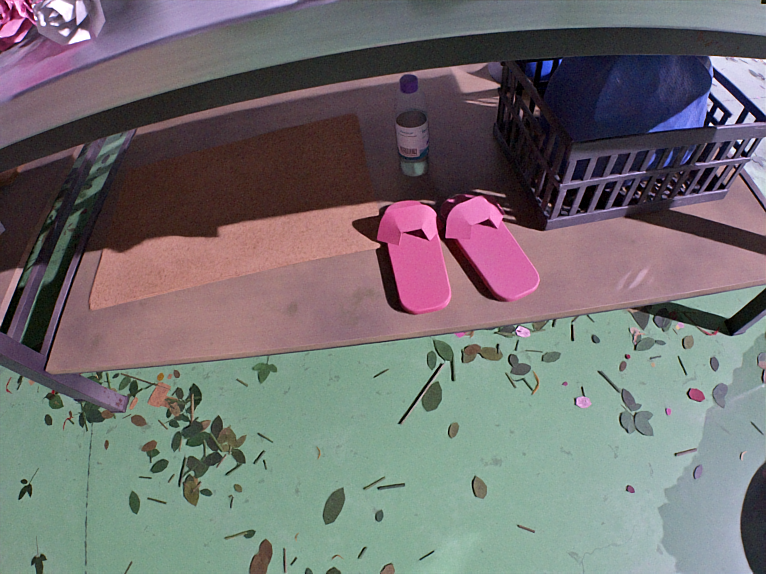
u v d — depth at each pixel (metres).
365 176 0.821
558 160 0.585
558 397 0.829
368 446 0.833
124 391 0.975
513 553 0.684
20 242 0.908
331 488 0.796
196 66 0.219
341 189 0.810
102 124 0.280
